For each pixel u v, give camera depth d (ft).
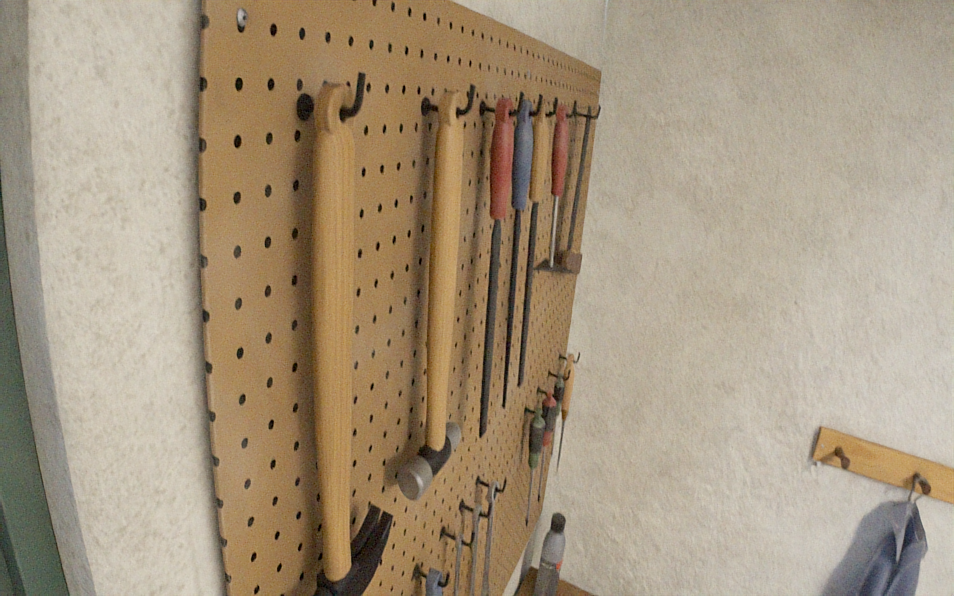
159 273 0.885
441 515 2.249
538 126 2.240
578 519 4.803
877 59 3.094
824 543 3.816
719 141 3.714
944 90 2.904
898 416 3.410
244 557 1.103
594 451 4.610
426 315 1.777
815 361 3.651
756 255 3.732
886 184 3.213
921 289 3.202
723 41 3.566
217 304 0.934
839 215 3.407
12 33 0.642
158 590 0.964
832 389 3.621
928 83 2.951
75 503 0.805
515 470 3.371
